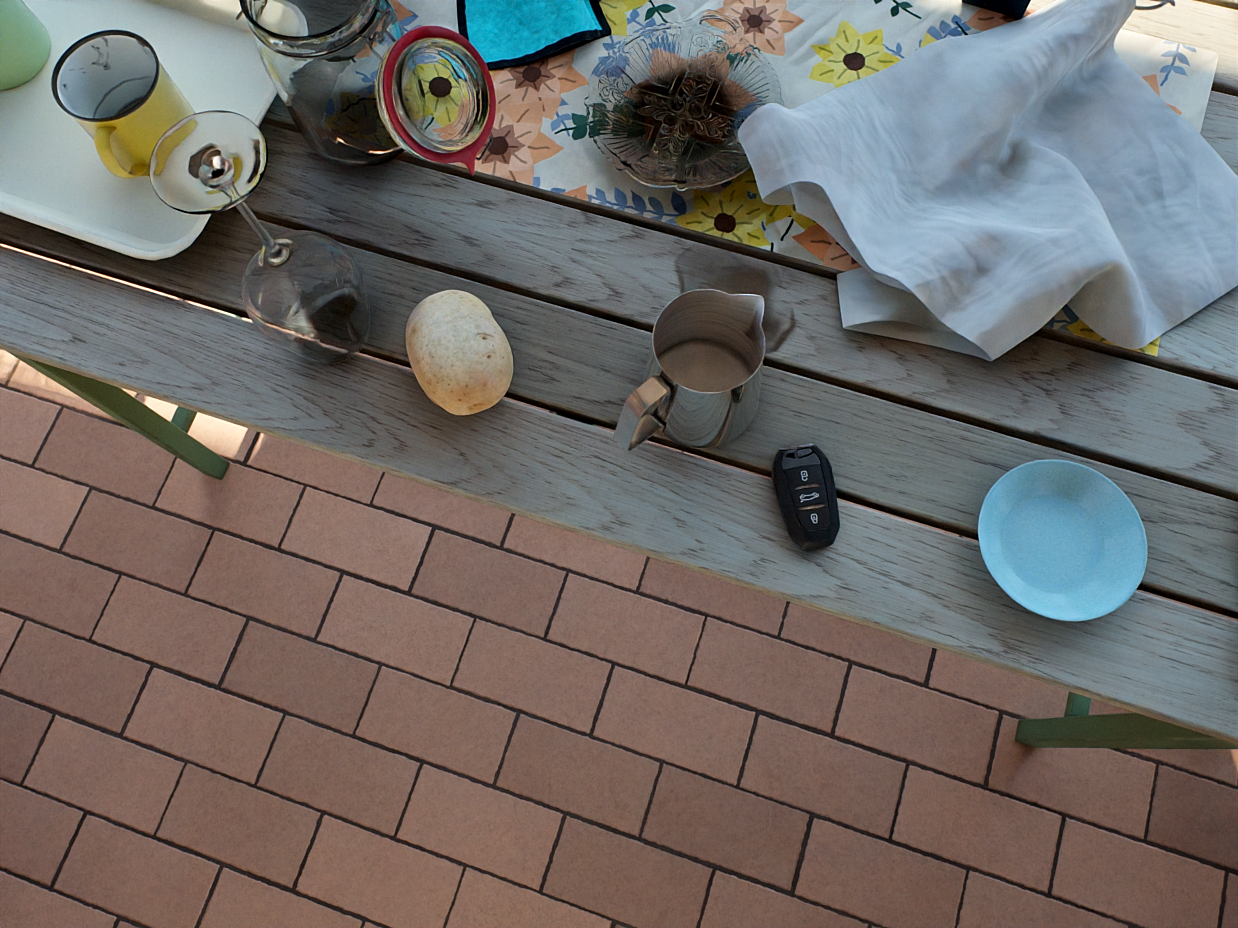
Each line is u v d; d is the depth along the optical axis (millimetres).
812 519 692
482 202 796
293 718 1405
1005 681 1379
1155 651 670
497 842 1344
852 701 1380
